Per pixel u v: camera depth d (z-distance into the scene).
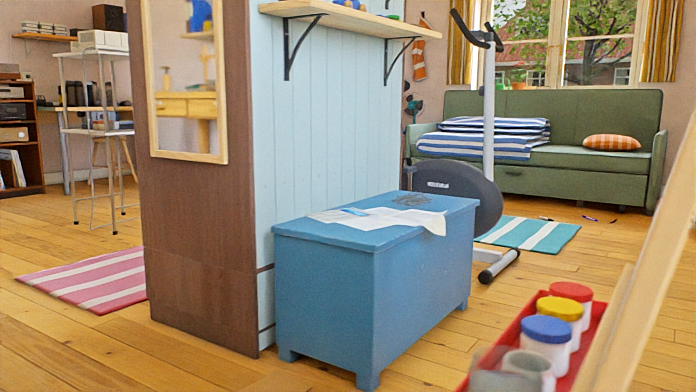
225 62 1.491
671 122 4.286
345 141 1.903
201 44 1.523
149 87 1.680
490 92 2.374
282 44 1.558
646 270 0.348
